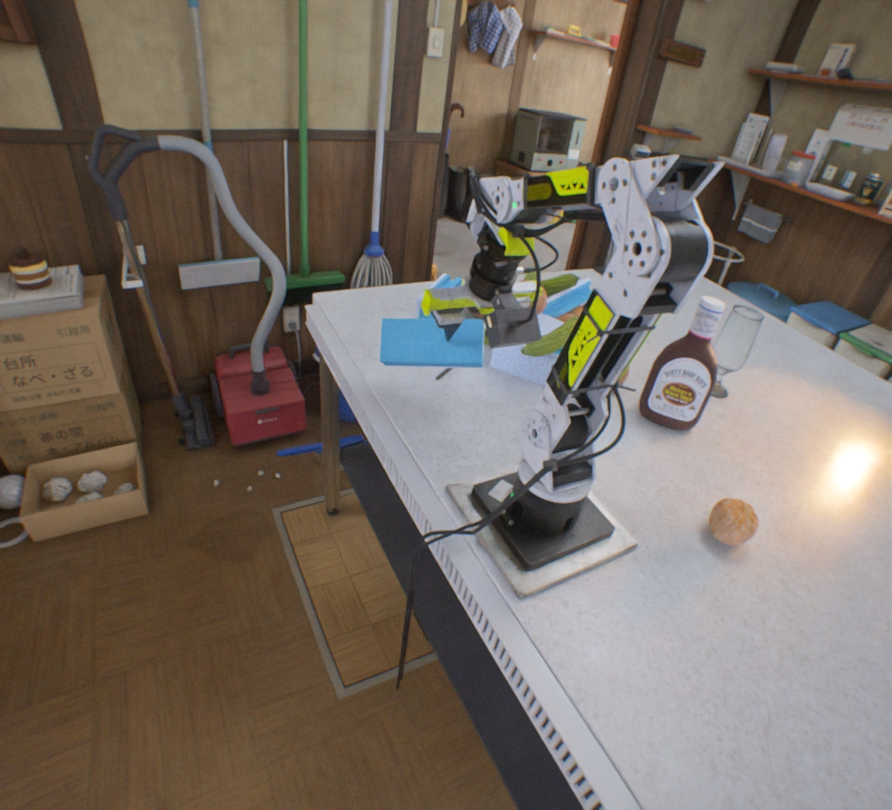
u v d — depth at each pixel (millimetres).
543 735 495
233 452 1704
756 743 466
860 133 2014
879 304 2162
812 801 430
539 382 962
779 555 677
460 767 1013
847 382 1152
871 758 466
